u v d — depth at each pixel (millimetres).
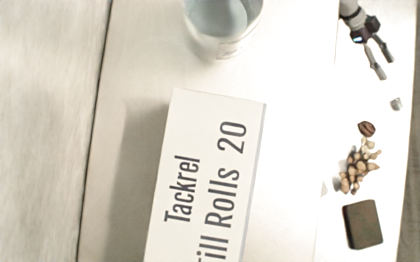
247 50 647
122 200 627
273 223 633
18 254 385
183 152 549
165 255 540
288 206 635
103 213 625
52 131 452
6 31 308
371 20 1101
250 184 550
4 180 339
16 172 363
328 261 1260
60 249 531
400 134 1291
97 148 630
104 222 624
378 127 1290
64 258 555
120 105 635
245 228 546
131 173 630
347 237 1266
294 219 634
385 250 1268
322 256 1260
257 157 552
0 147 325
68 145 520
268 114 642
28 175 394
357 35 1118
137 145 632
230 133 553
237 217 547
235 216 547
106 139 631
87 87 578
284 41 650
